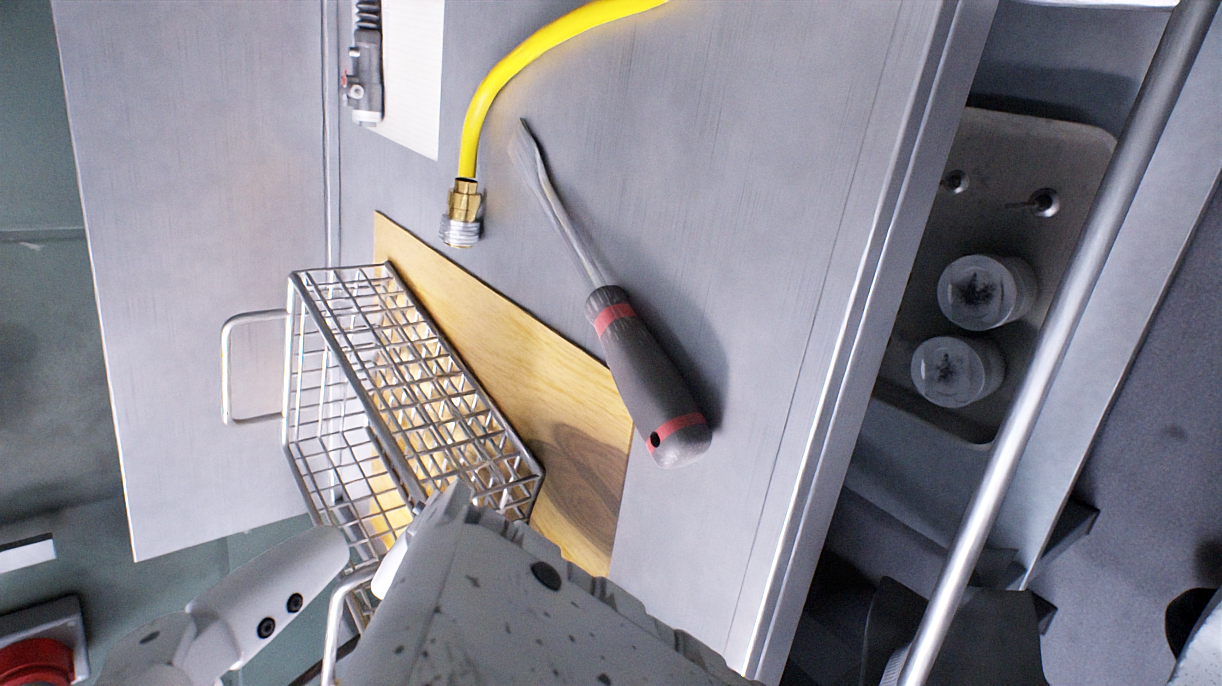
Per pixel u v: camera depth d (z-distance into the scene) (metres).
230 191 0.660
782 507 0.302
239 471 0.772
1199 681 0.644
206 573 0.825
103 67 0.569
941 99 0.246
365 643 0.094
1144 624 0.967
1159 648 0.957
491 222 0.486
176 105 0.608
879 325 0.283
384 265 0.623
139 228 0.626
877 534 1.270
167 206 0.633
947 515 0.912
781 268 0.300
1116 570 0.983
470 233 0.485
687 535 0.371
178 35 0.591
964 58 0.245
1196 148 0.672
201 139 0.629
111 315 0.639
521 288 0.467
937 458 0.912
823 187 0.279
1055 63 0.750
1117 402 0.954
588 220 0.400
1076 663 1.041
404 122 0.572
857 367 0.286
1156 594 0.951
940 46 0.233
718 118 0.316
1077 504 0.999
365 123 0.592
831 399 0.282
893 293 0.280
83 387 0.672
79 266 0.633
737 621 0.334
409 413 0.644
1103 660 1.012
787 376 0.305
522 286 0.466
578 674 0.094
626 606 0.125
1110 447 0.968
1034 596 1.066
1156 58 0.243
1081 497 1.004
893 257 0.269
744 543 0.339
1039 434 0.812
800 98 0.282
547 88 0.414
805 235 0.288
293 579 0.129
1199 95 0.665
